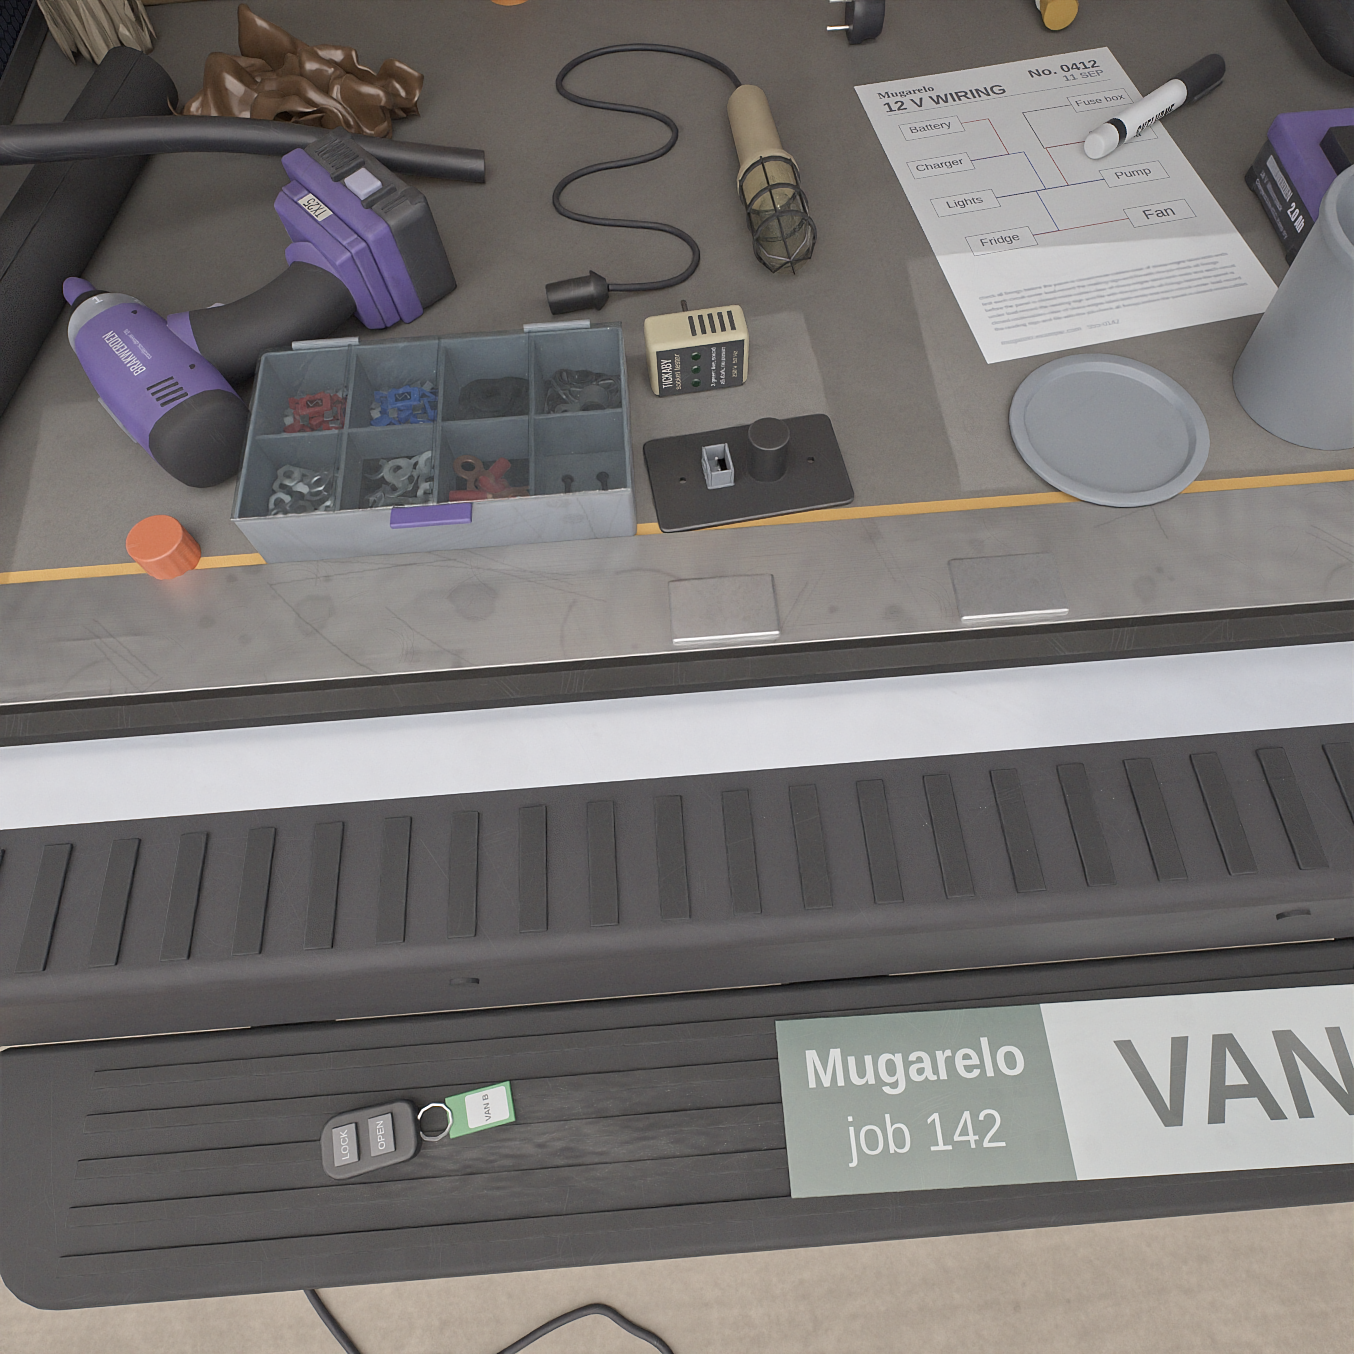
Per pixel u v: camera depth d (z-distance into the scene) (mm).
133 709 496
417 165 659
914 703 555
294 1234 604
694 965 566
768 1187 609
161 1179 620
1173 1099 621
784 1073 634
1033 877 518
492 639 512
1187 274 623
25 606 529
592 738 553
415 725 554
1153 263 628
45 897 527
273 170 696
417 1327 893
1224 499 540
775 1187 609
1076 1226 916
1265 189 641
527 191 678
